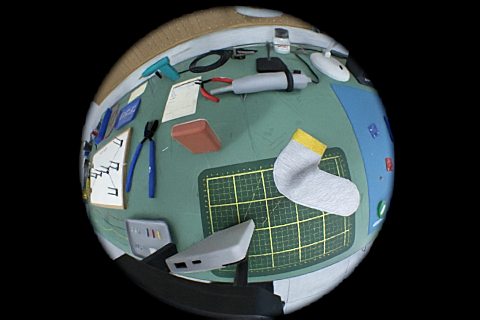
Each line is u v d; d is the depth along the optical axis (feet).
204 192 0.809
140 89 1.371
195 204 0.812
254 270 0.630
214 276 0.661
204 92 0.997
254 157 0.822
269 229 0.688
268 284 0.918
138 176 0.961
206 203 0.789
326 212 0.644
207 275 0.669
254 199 0.747
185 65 1.271
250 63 1.067
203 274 0.675
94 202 1.028
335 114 0.792
